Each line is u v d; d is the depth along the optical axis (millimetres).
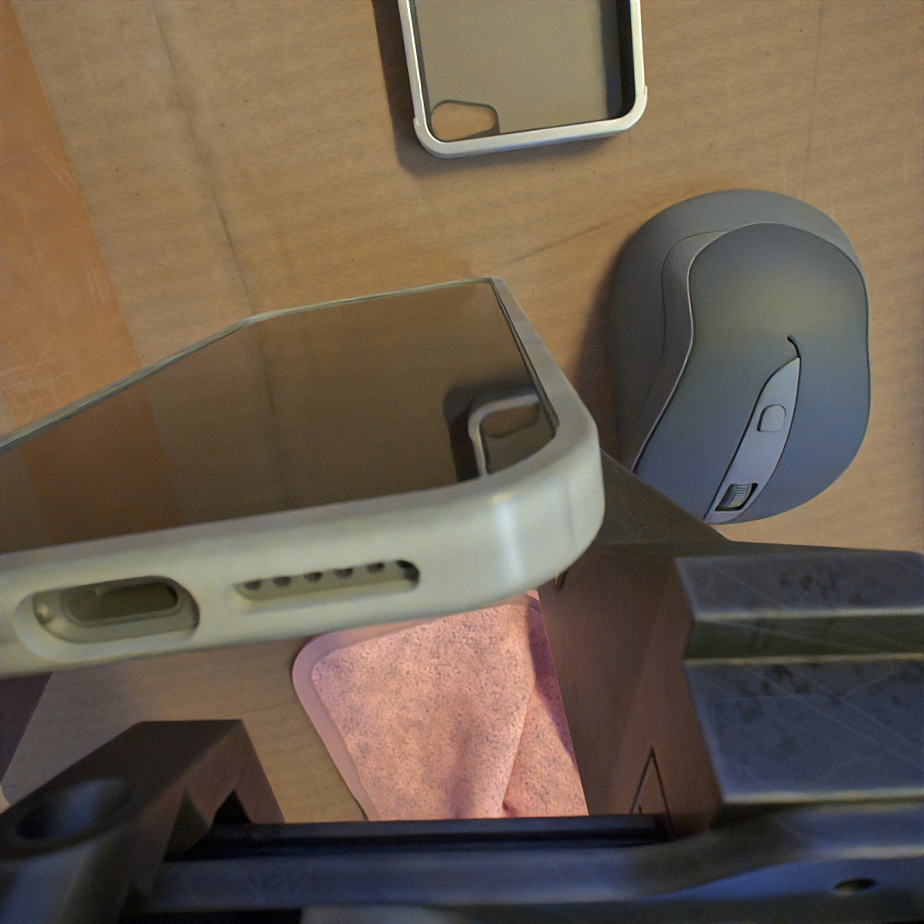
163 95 172
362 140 175
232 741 57
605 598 72
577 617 84
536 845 59
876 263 188
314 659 222
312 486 50
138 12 166
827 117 176
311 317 160
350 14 166
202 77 170
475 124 174
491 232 182
